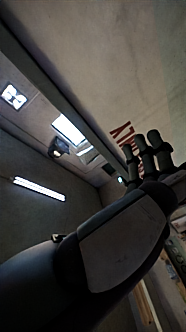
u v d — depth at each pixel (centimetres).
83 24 17.1
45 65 19.2
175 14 18.7
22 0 14.6
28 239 155.1
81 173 379.1
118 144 35.0
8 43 15.4
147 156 13.4
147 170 12.9
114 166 38.9
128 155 15.2
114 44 19.4
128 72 22.7
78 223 254.8
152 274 244.8
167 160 10.7
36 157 267.4
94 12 16.6
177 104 30.3
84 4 15.9
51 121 241.6
